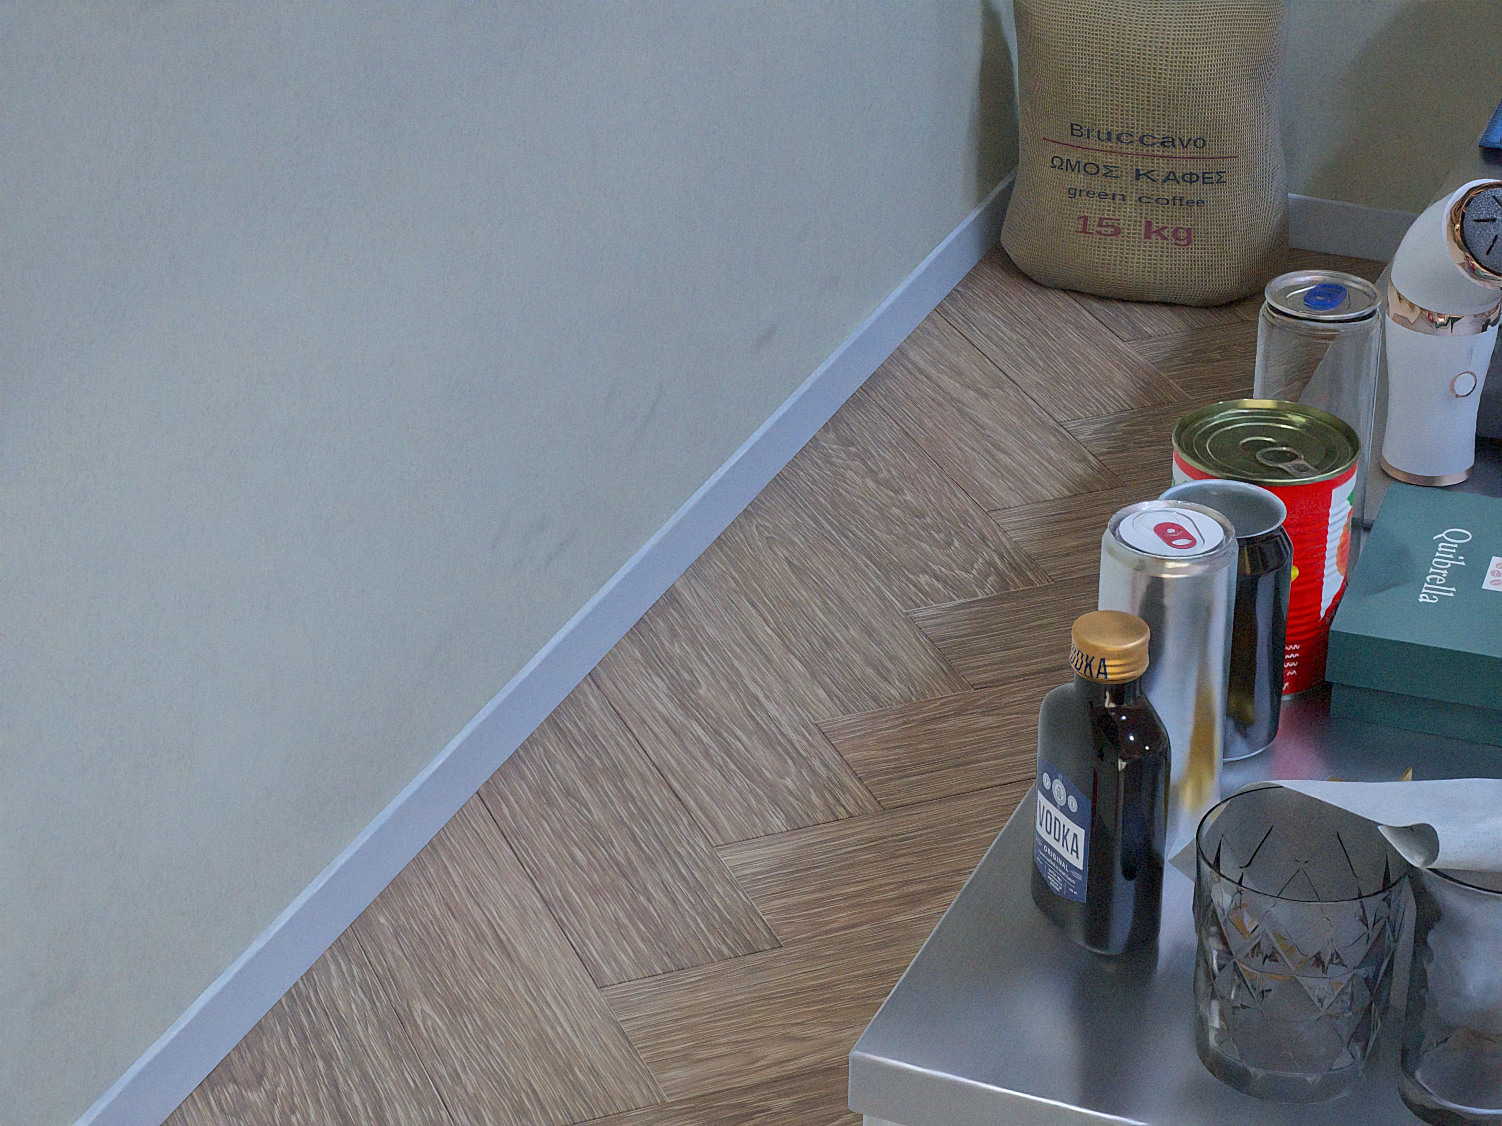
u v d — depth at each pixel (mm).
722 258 3596
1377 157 4315
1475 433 1853
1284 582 1537
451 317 3039
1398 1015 1404
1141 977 1427
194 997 2838
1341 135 4321
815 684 3431
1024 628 3532
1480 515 1687
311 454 2849
